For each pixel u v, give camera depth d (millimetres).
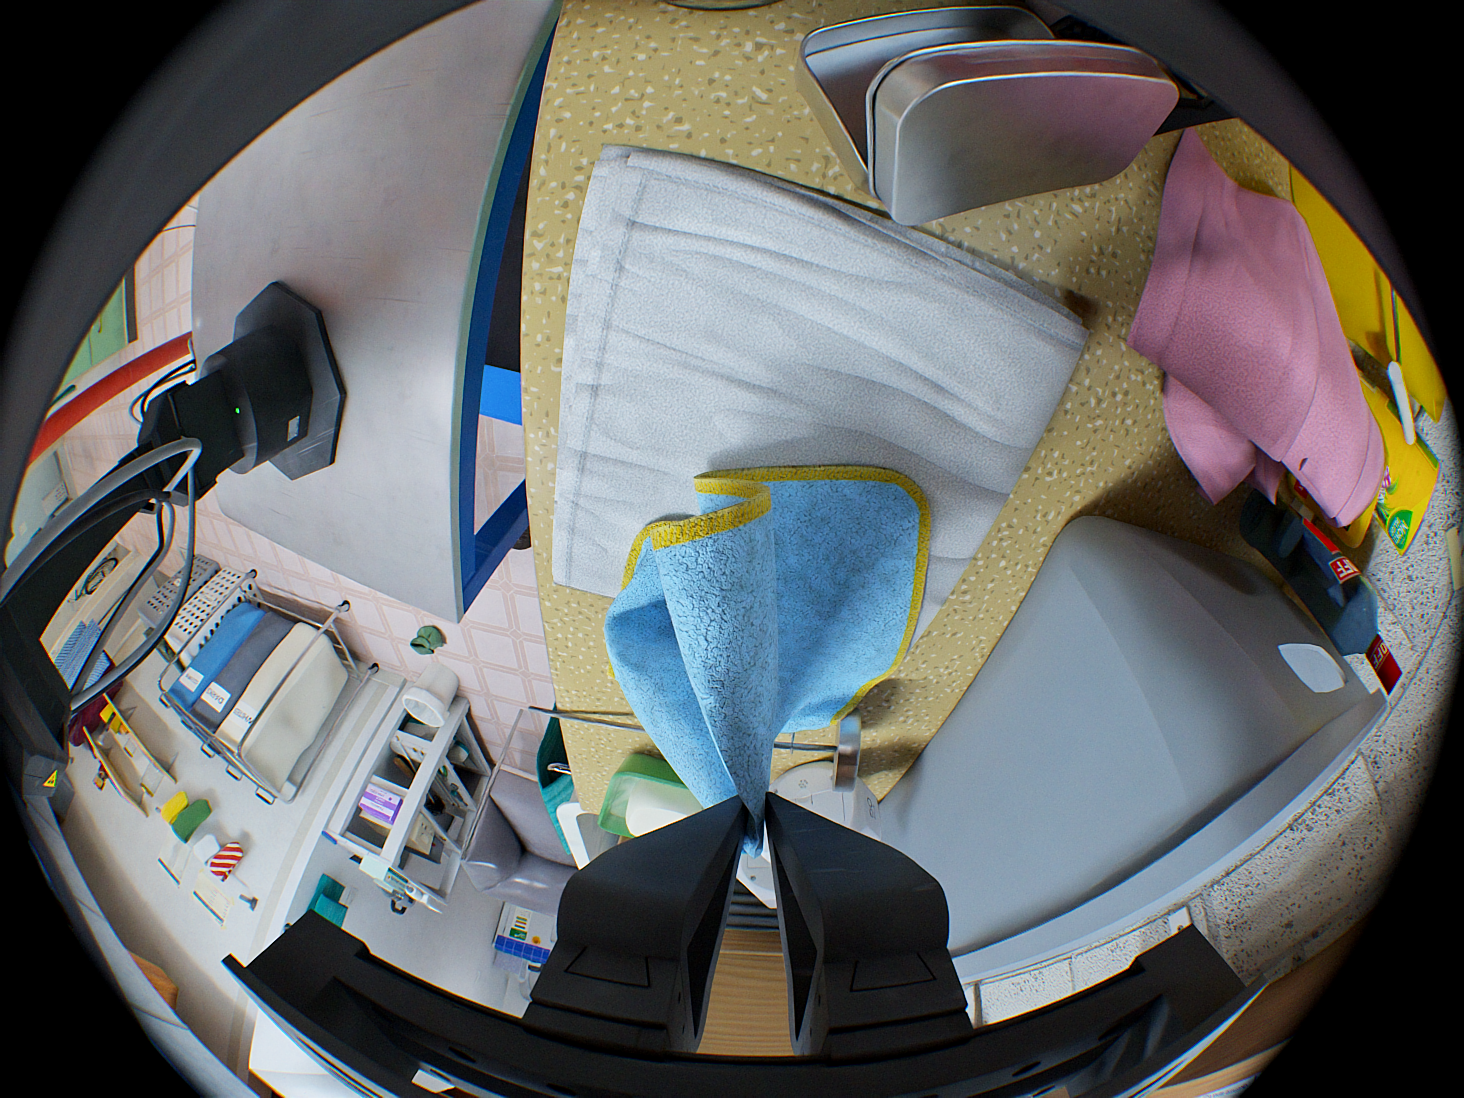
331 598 1563
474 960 2280
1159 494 157
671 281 131
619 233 122
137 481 133
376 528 401
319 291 258
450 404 323
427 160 206
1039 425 138
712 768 137
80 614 971
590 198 118
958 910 160
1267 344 58
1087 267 111
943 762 234
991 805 171
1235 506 150
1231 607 101
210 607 1307
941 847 201
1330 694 52
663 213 118
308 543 424
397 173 209
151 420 145
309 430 328
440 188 222
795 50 84
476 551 517
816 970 51
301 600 1608
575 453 169
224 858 737
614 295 134
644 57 88
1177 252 77
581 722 281
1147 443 145
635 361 147
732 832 95
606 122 103
